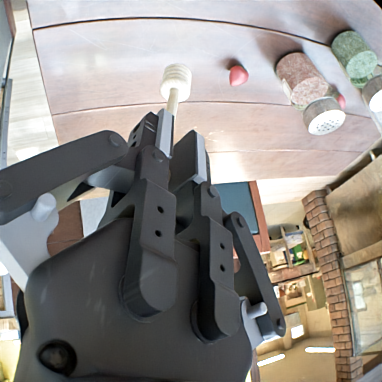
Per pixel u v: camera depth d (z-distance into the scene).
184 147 0.149
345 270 2.678
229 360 0.091
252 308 0.116
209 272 0.095
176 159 0.151
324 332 7.485
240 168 0.593
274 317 0.115
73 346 0.066
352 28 0.217
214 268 0.097
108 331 0.073
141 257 0.078
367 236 2.331
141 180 0.101
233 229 0.125
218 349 0.091
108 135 0.104
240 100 0.377
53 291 0.070
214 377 0.085
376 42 0.227
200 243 0.106
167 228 0.092
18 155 1.648
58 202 0.098
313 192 3.046
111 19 0.232
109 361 0.069
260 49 0.279
